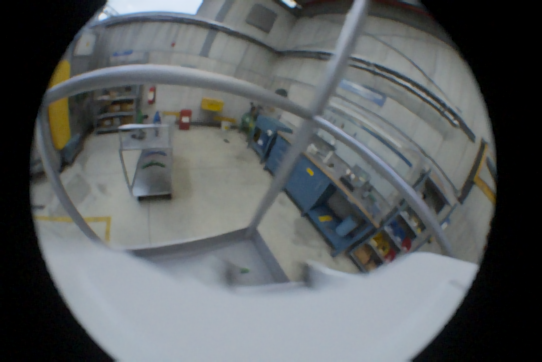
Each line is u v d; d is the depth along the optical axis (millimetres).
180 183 1763
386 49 950
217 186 2035
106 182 1052
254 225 436
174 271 282
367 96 1628
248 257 425
